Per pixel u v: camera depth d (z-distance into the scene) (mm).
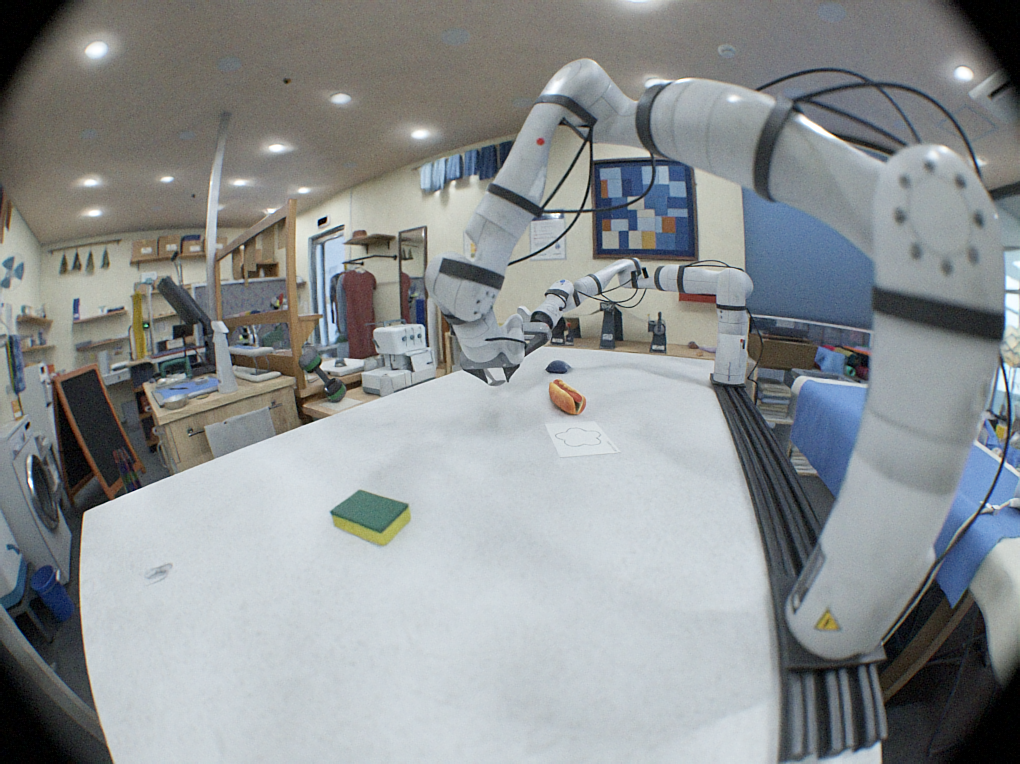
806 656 118
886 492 100
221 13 471
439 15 1004
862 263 1493
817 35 542
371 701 148
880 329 108
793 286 1843
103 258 1982
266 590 227
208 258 1544
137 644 100
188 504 320
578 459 518
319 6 731
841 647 101
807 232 1686
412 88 1692
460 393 893
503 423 678
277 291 3212
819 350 1663
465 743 125
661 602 235
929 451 75
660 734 118
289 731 104
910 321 85
